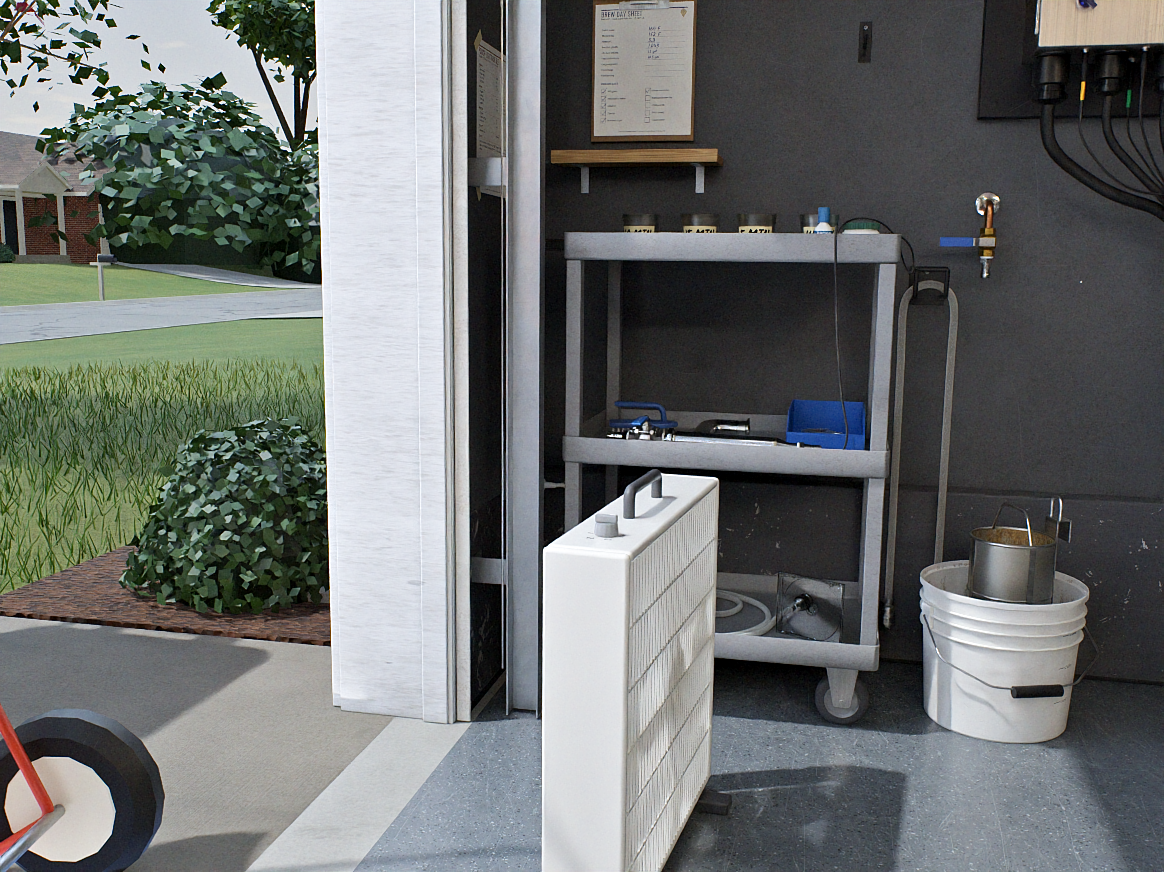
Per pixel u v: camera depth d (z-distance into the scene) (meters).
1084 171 2.190
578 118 2.535
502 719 2.160
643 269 2.554
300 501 2.852
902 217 2.413
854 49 2.384
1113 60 2.119
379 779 1.909
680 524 1.578
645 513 1.541
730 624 2.295
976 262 2.393
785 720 2.168
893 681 2.374
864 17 2.370
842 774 1.944
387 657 2.153
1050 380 2.396
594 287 2.585
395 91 1.983
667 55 2.460
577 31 2.507
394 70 1.978
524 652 2.182
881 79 2.381
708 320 2.538
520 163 2.040
